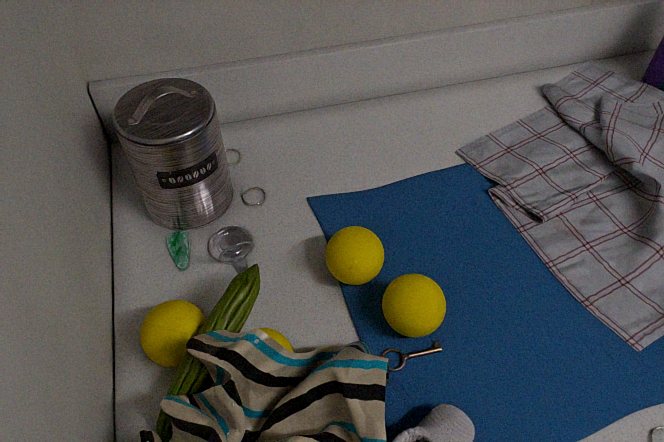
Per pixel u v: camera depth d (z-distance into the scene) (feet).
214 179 2.188
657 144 2.536
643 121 2.663
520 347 1.968
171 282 2.145
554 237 2.262
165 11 2.292
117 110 2.033
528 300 2.085
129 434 1.791
